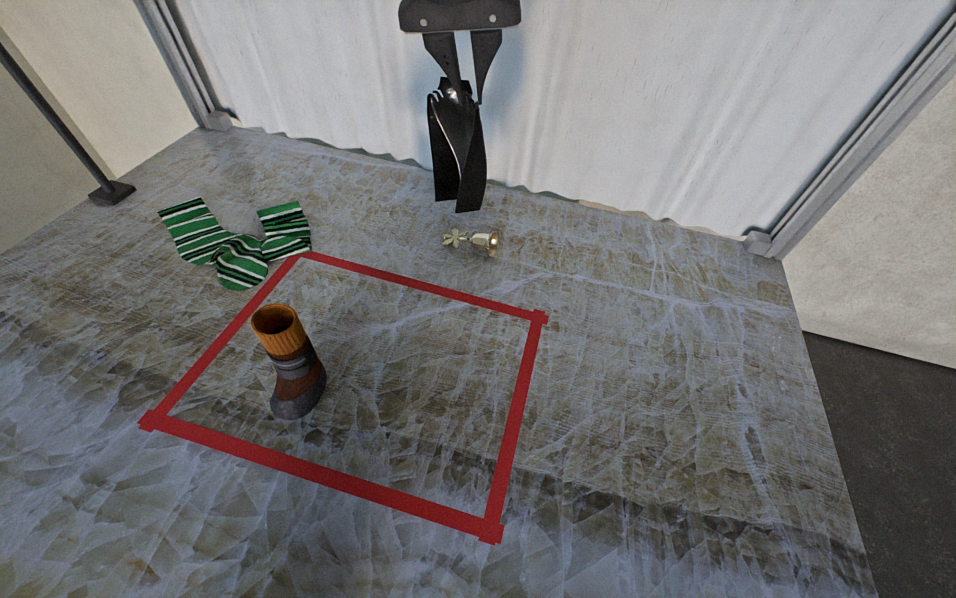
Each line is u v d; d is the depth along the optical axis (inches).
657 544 20.09
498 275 30.91
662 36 26.80
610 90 30.09
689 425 24.26
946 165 46.14
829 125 28.10
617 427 23.84
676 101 29.49
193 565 18.16
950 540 50.69
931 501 53.60
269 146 39.59
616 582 18.96
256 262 29.38
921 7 22.63
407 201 35.78
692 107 29.57
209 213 32.75
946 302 58.91
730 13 25.05
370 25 31.50
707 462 22.91
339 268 30.14
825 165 30.04
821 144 29.18
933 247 53.48
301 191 35.55
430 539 19.50
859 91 26.26
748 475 22.62
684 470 22.53
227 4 32.67
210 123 40.18
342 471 21.15
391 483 20.96
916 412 62.07
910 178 48.13
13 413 21.76
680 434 23.85
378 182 37.22
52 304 26.28
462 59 31.29
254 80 37.20
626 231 35.42
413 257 31.45
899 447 58.17
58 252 29.09
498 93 32.57
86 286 27.38
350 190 36.16
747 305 30.88
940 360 67.06
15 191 55.34
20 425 21.40
